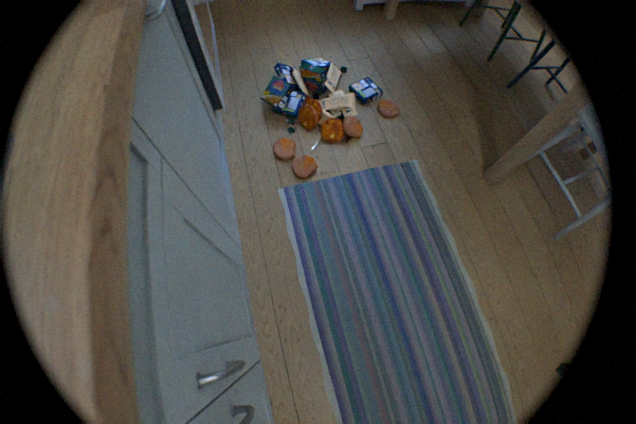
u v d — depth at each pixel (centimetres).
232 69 147.1
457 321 95.8
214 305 50.0
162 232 33.3
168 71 51.8
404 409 84.4
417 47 157.2
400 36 161.2
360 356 91.4
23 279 13.1
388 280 101.9
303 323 96.3
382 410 84.5
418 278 102.3
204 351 37.1
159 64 46.8
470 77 147.9
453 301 98.7
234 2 175.8
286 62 149.4
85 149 16.6
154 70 43.6
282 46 155.2
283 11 170.5
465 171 122.1
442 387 86.9
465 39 163.0
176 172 43.7
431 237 108.7
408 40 159.7
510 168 106.0
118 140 19.6
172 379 26.2
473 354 91.1
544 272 103.2
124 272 16.9
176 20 62.5
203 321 42.1
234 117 133.1
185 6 62.5
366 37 159.7
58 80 19.6
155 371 24.2
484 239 109.1
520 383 86.5
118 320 15.0
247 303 79.2
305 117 126.7
